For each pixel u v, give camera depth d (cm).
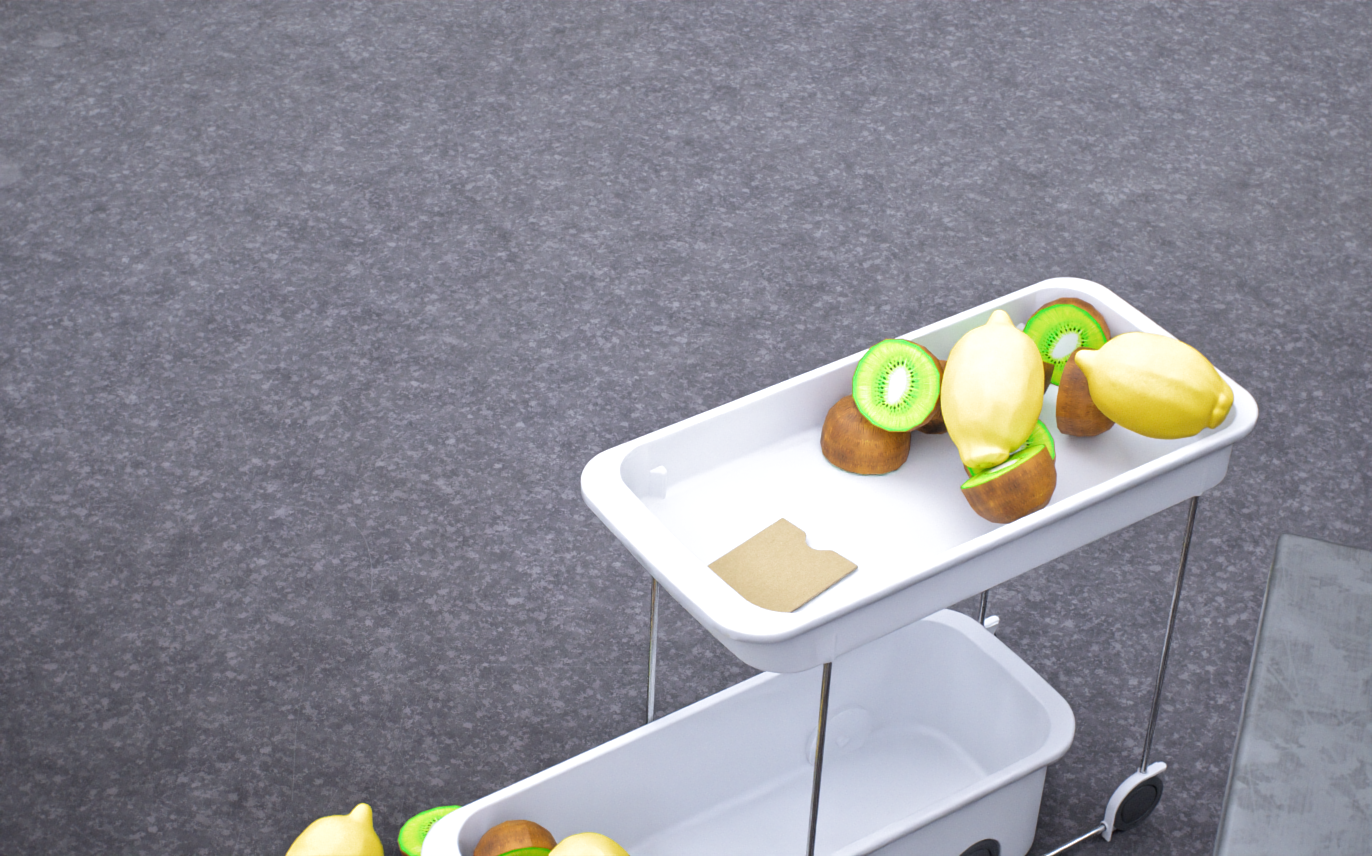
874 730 192.5
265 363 224.9
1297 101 265.0
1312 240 245.9
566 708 194.4
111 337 226.8
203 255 236.6
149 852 182.0
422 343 228.0
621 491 161.5
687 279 236.9
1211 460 169.5
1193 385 166.1
